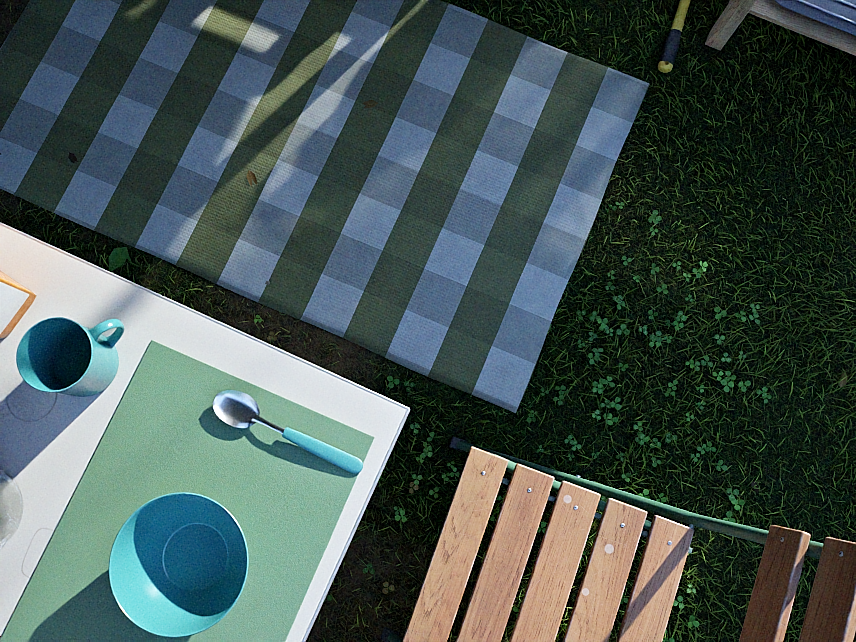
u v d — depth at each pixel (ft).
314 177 5.460
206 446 2.832
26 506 2.795
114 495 2.795
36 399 2.869
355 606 4.917
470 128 5.545
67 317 2.930
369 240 5.376
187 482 2.806
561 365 5.226
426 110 5.568
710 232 5.416
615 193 5.466
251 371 2.896
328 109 5.563
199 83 5.590
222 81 5.596
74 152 5.481
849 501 5.069
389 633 4.838
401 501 5.045
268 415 2.855
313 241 5.371
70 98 5.562
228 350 2.910
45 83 5.580
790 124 5.548
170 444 2.832
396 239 5.379
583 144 5.523
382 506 5.038
